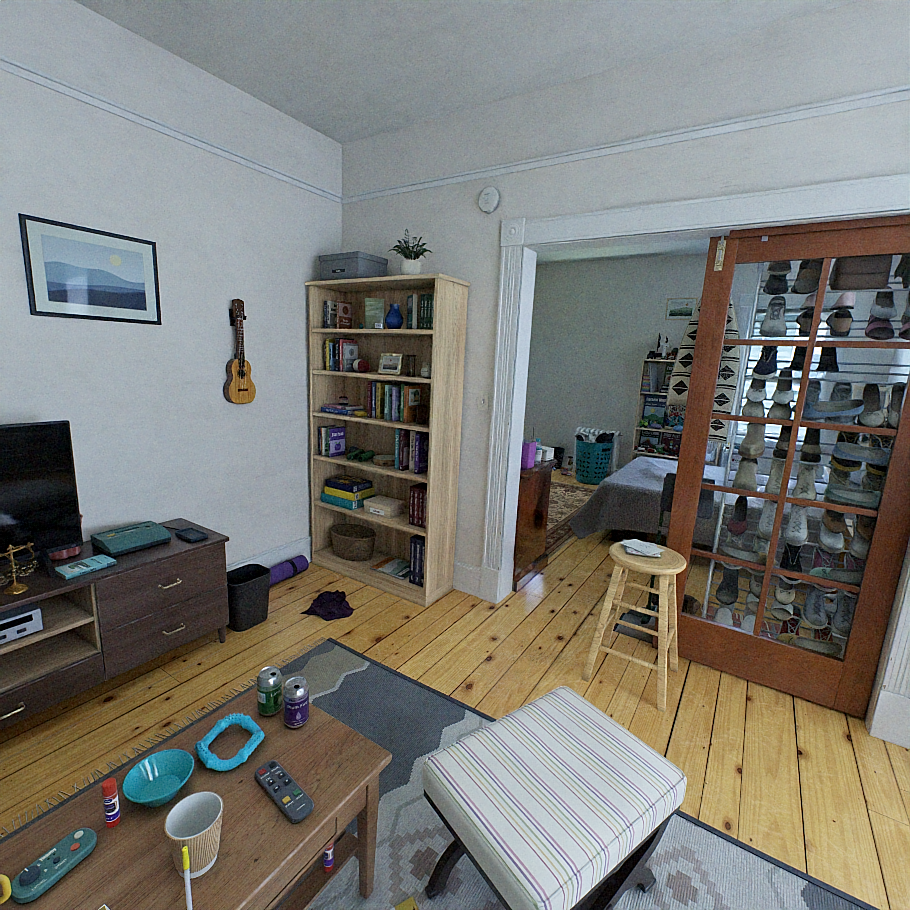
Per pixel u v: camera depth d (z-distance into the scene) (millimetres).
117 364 2215
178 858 909
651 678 2287
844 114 1783
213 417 2642
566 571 3419
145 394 2334
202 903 887
